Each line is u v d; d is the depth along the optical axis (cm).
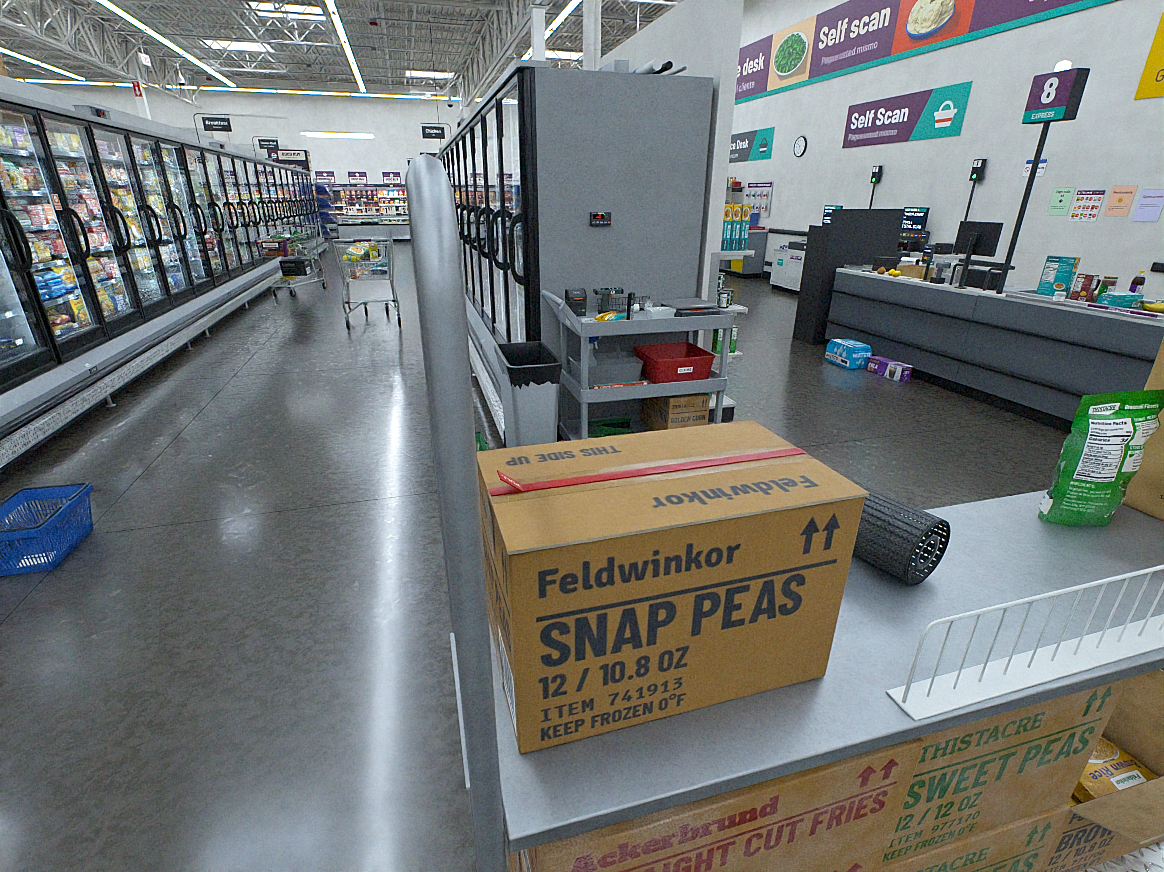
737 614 62.6
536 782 58.6
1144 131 547.8
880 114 842.5
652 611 58.8
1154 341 348.9
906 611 82.8
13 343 395.0
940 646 76.4
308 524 290.8
